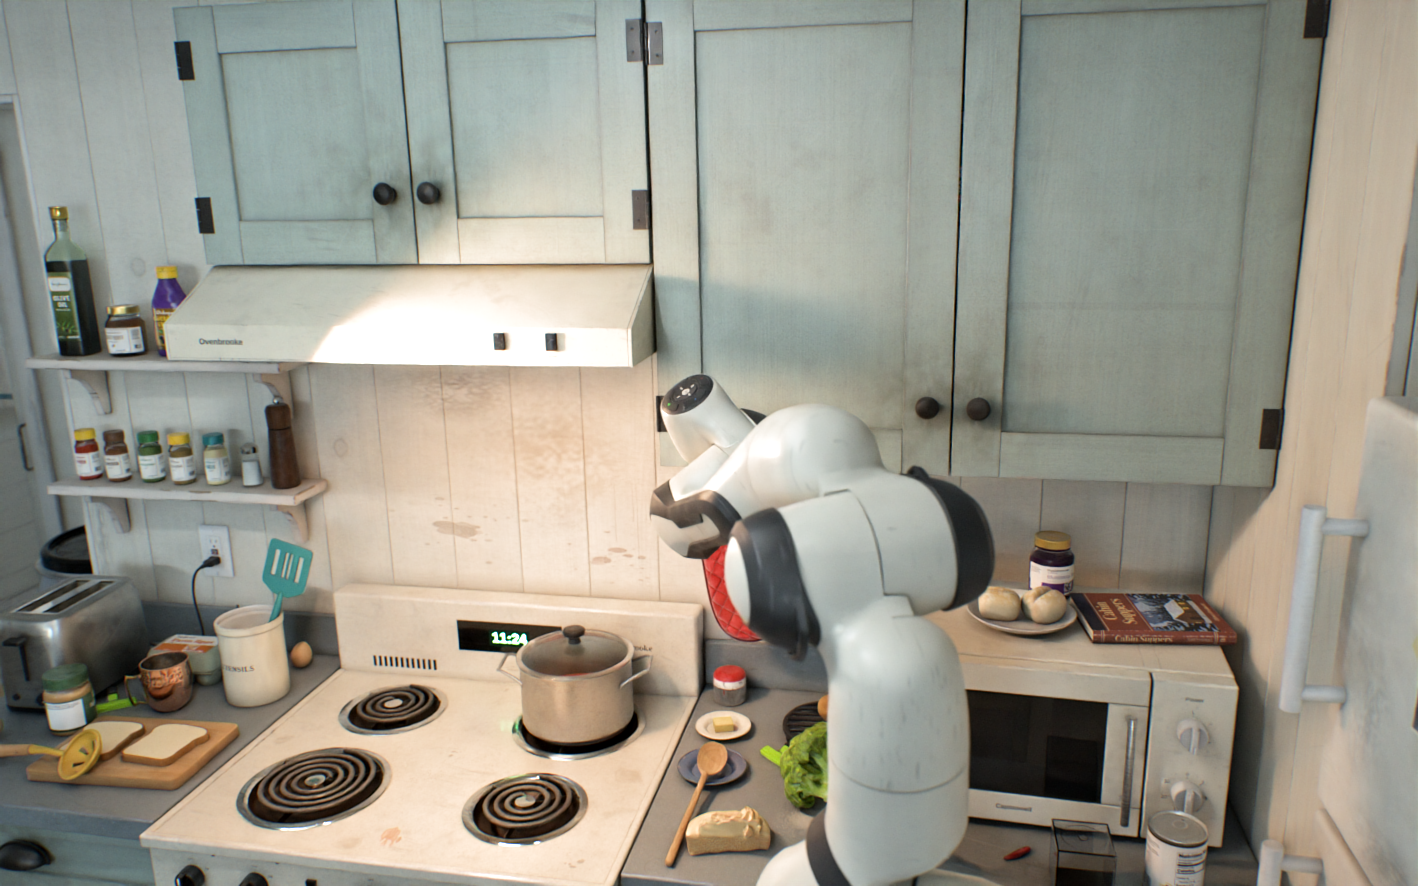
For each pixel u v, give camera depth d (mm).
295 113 1673
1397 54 1153
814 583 806
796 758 1631
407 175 1653
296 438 2173
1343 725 1121
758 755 1838
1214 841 1541
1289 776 1419
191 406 2204
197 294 1718
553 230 1629
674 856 1555
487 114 1614
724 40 1520
